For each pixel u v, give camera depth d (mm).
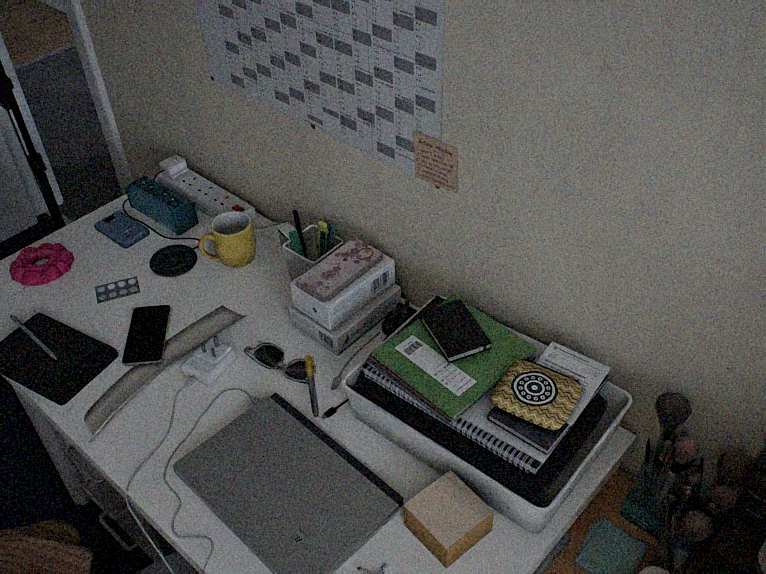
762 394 1061
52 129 3450
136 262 1600
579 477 1152
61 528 1178
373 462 1222
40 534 1160
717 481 1207
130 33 1731
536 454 1088
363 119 1333
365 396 1232
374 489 1164
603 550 1201
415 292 1499
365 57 1249
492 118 1134
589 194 1085
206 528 1146
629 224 1065
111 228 1659
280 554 1092
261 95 1506
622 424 1289
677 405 1105
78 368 1371
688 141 940
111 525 1991
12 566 1066
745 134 887
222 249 1538
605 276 1144
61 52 4015
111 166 3217
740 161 908
